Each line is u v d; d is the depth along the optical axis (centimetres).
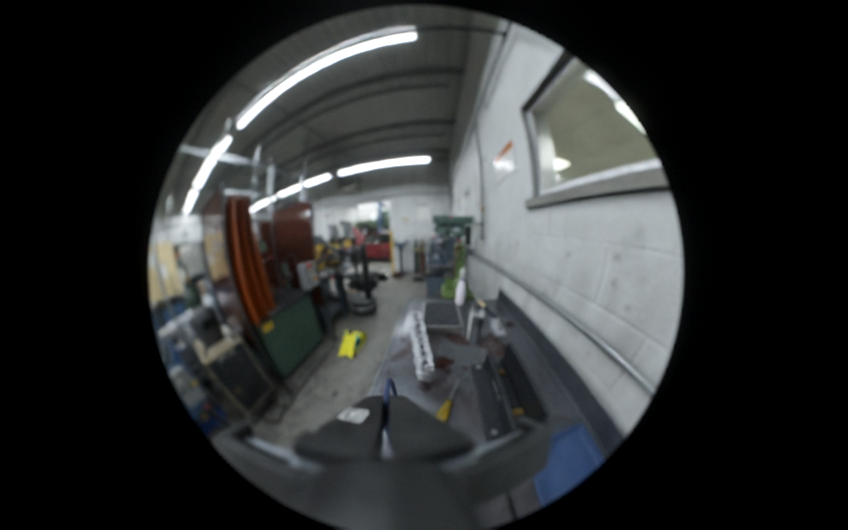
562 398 27.2
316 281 156.7
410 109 193.9
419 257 525.0
